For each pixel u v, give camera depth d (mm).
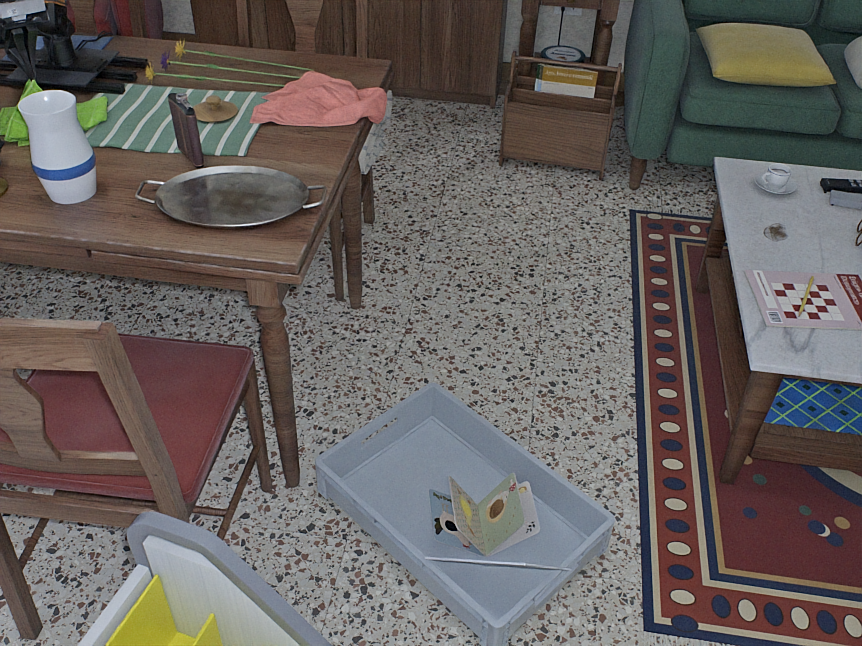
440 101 3705
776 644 1810
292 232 1601
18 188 1691
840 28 3246
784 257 2116
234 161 1792
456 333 2549
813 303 1972
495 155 3362
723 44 2913
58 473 1538
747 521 2050
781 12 3230
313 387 2362
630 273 2799
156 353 1779
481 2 3353
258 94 2023
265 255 1544
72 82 1987
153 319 2561
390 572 1924
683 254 2879
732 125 2907
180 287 2681
